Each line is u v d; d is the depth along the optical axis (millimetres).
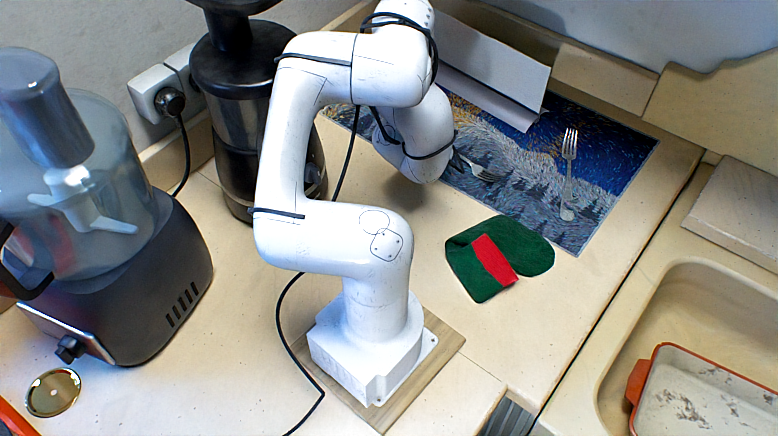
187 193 1020
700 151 1087
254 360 832
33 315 764
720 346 1010
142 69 883
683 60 1041
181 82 909
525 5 1171
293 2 1070
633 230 975
